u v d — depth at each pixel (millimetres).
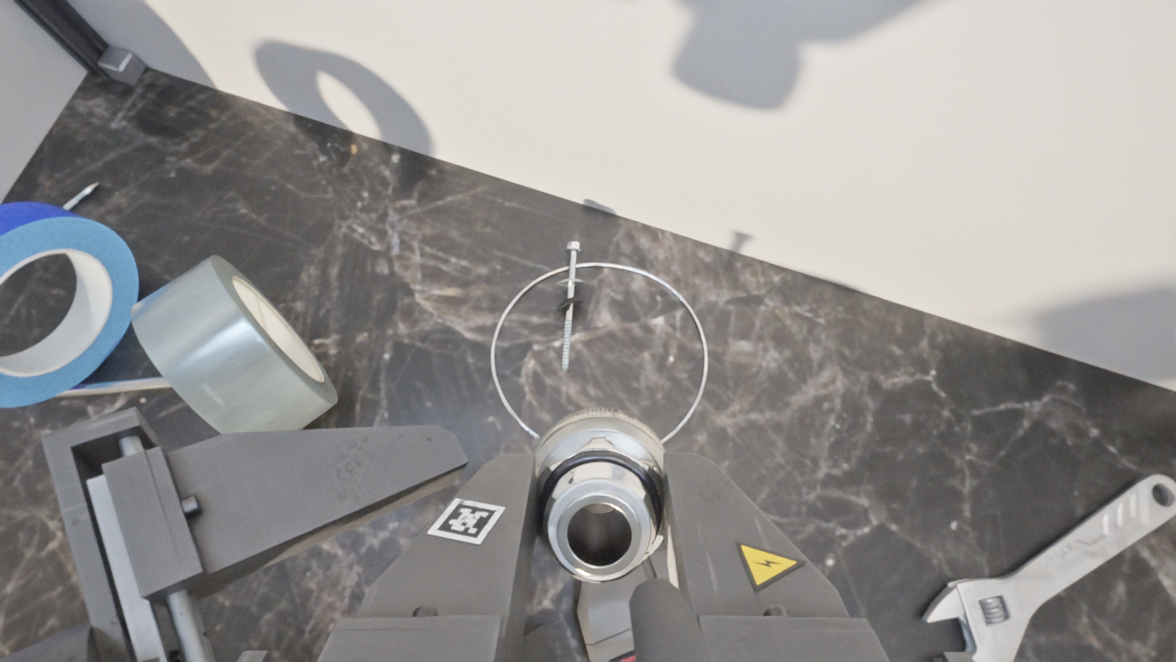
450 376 427
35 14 425
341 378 424
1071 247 336
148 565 146
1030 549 409
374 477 178
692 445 420
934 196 333
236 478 166
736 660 118
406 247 452
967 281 398
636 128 361
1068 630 396
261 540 161
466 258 451
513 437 417
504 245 455
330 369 425
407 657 120
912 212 351
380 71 390
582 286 448
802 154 336
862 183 342
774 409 428
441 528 165
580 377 430
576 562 175
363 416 417
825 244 411
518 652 154
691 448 419
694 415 425
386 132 460
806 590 142
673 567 169
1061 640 394
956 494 417
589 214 464
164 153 466
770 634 123
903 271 411
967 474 421
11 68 428
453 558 155
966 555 406
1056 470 424
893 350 443
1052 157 283
